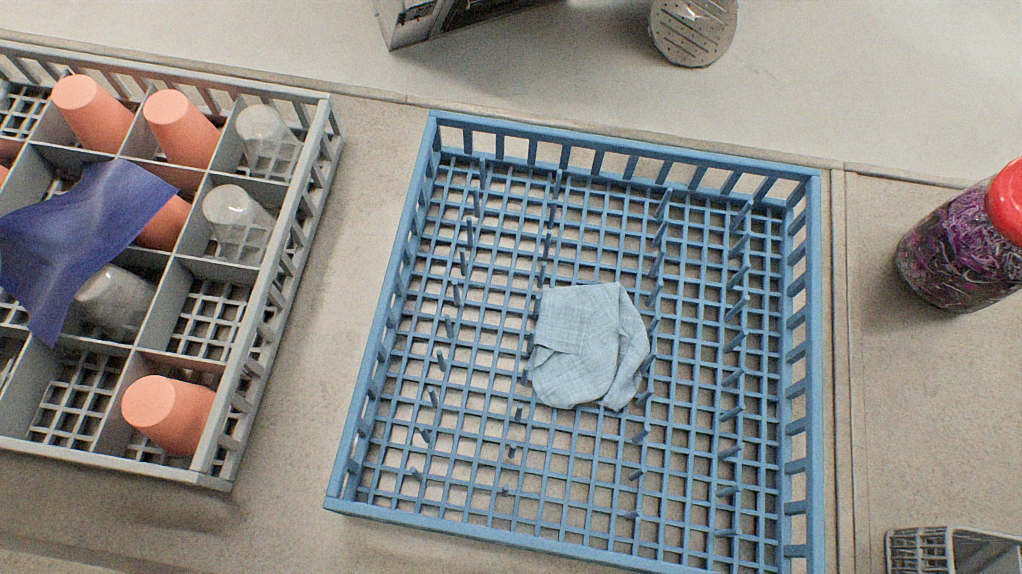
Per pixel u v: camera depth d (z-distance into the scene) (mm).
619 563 643
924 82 2138
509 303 853
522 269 857
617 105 2091
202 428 740
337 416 794
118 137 884
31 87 956
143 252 799
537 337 799
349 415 695
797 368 824
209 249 877
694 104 2096
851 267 871
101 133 866
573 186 906
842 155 2028
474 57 2158
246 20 2206
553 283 849
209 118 941
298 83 977
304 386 808
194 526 745
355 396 703
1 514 748
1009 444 791
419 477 732
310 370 816
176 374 806
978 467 780
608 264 876
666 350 831
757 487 755
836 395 806
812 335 736
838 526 748
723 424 796
